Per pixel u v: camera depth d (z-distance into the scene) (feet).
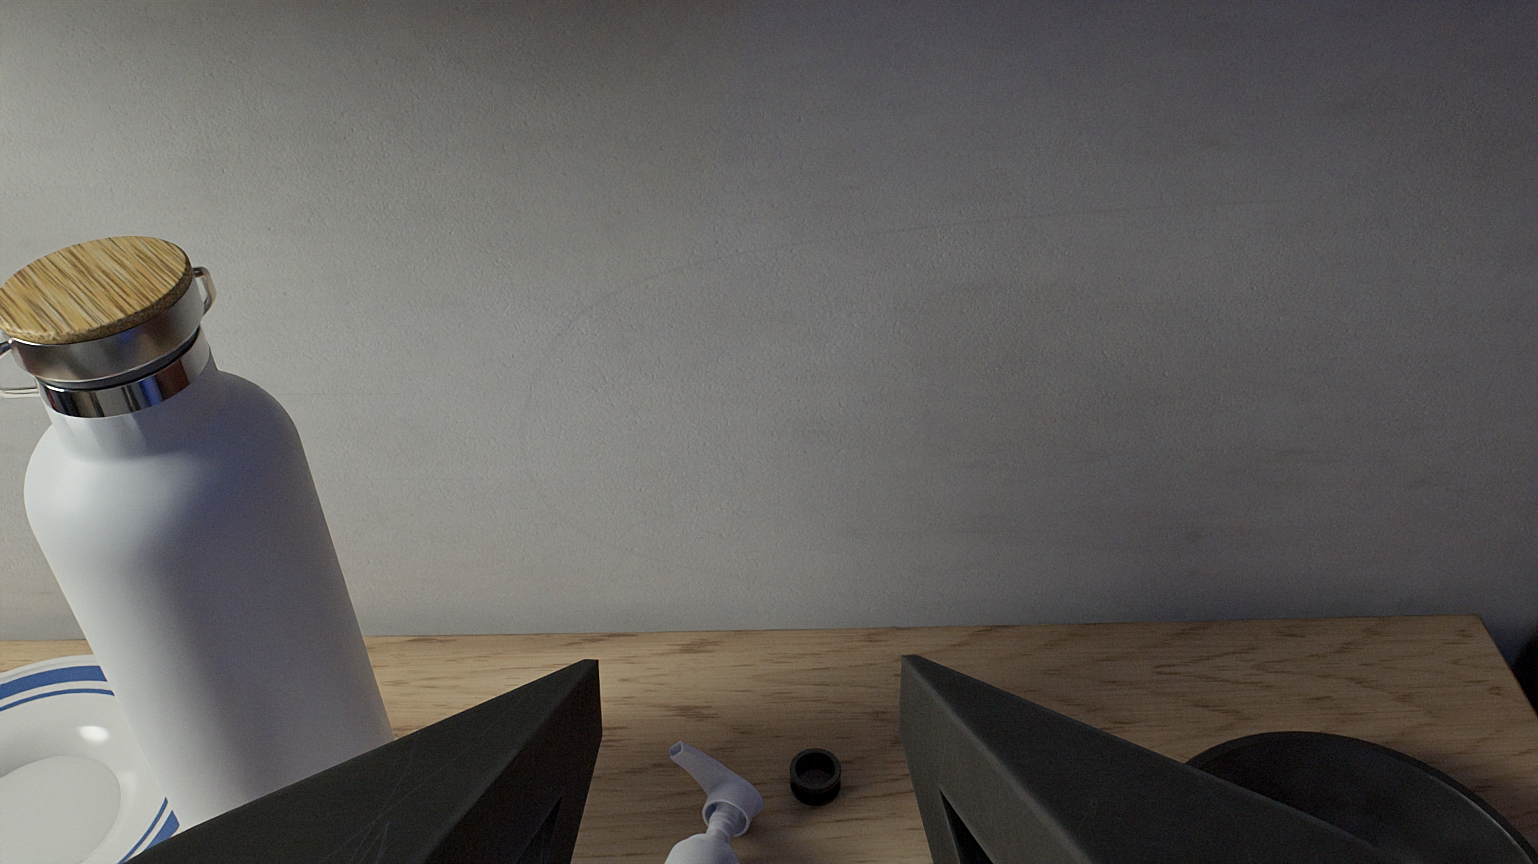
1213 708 1.743
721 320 1.617
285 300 1.602
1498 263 1.562
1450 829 1.510
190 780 1.271
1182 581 1.887
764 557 1.860
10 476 1.776
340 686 1.301
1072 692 1.774
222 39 1.400
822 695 1.784
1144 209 1.521
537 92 1.436
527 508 1.806
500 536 1.838
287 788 0.322
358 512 1.812
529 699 0.408
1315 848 0.278
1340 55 1.405
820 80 1.427
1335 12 1.377
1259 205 1.517
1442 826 1.515
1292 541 1.839
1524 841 1.479
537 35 1.397
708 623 1.943
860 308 1.605
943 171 1.493
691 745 1.723
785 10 1.379
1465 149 1.471
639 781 1.679
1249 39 1.395
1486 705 1.730
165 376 1.068
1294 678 1.780
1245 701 1.751
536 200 1.517
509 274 1.578
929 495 1.789
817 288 1.588
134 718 1.240
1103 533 1.830
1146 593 1.902
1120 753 0.346
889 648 1.849
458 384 1.678
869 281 1.582
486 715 0.390
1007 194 1.510
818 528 1.826
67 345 1.006
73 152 1.481
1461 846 1.493
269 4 1.377
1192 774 0.327
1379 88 1.428
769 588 1.898
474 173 1.496
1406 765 1.572
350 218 1.532
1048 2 1.373
